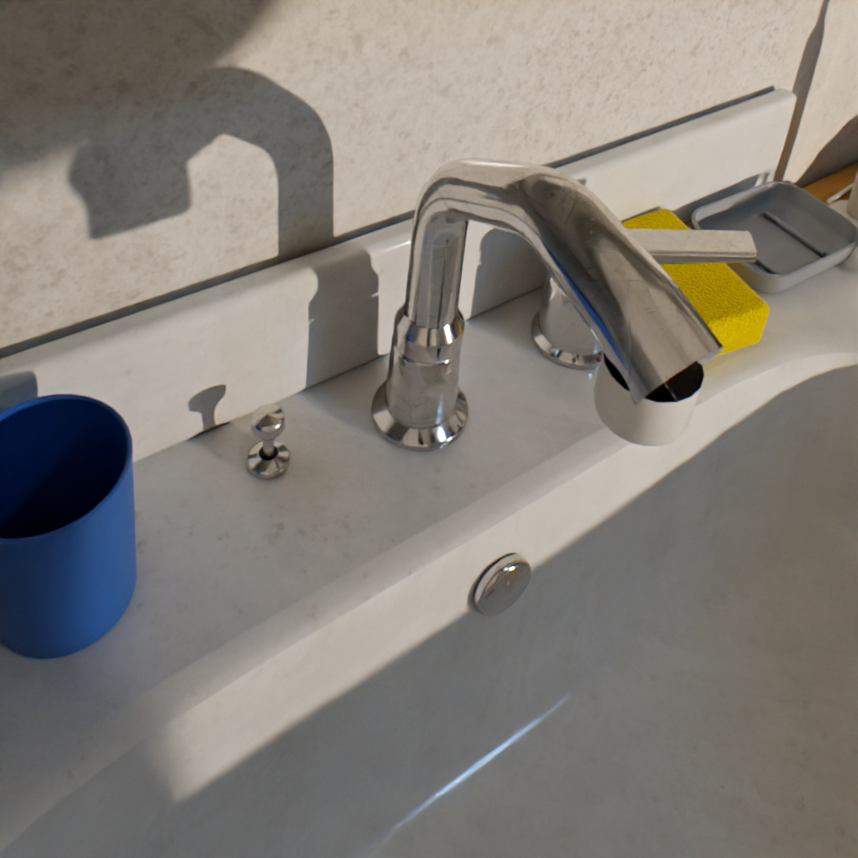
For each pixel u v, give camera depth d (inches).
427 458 18.26
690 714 19.54
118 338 16.16
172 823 14.26
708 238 20.33
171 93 15.62
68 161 15.00
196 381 17.56
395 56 18.26
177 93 15.69
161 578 15.48
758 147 26.95
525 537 17.90
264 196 17.76
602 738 18.89
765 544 22.79
